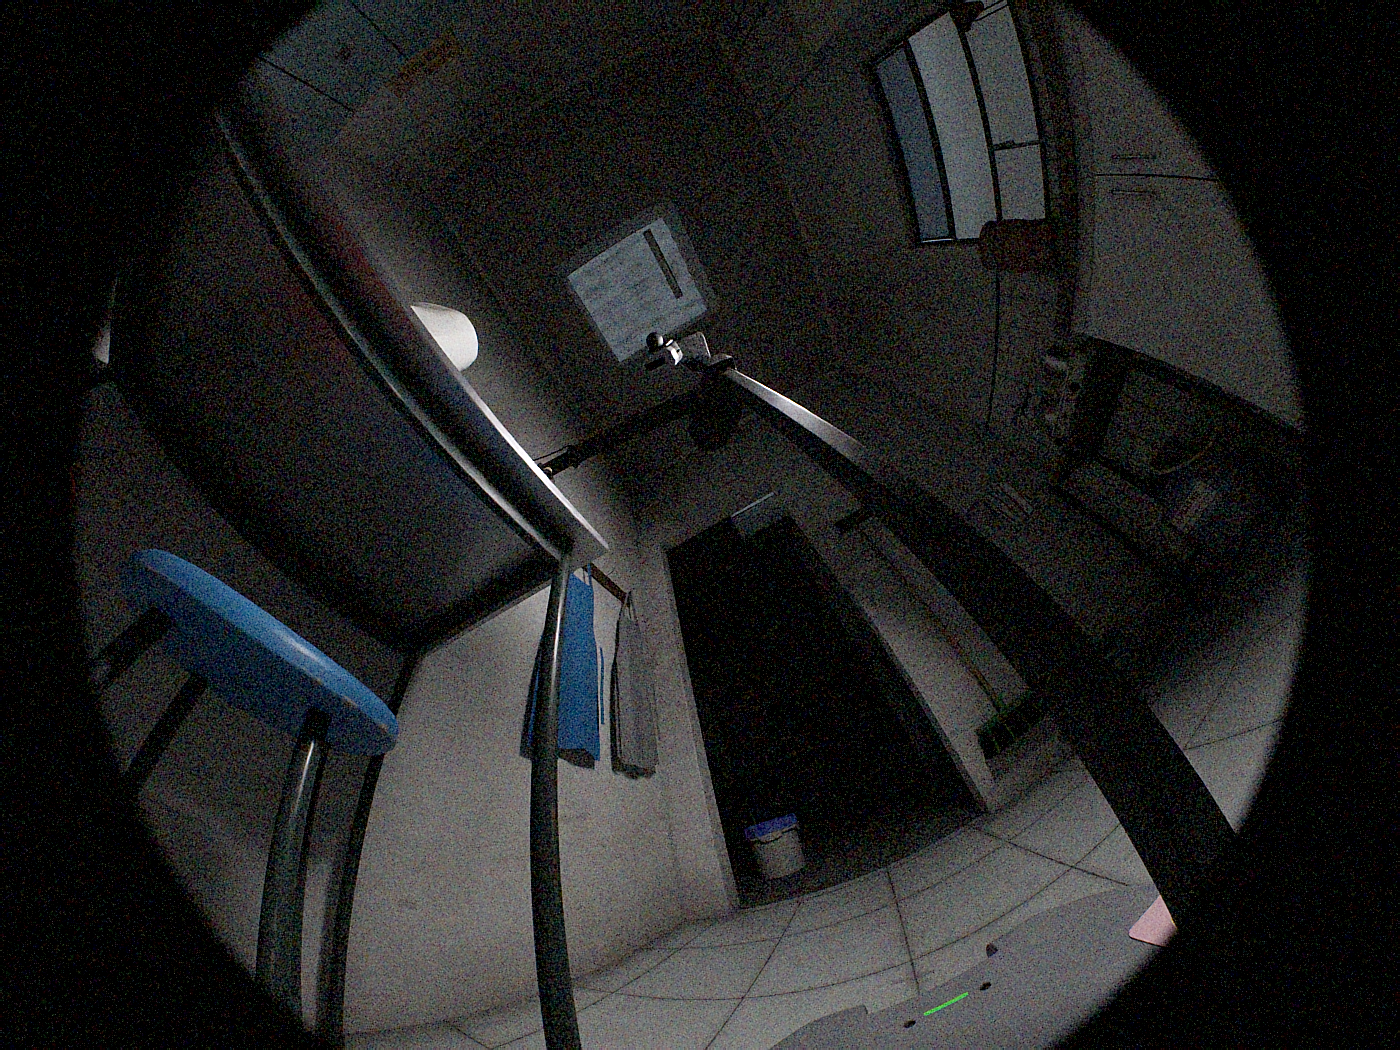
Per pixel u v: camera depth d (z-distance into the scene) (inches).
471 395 11.60
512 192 56.34
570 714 33.54
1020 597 4.95
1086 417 24.23
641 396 103.87
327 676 4.59
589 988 10.62
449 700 21.95
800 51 28.38
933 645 38.31
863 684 125.63
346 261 6.30
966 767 25.45
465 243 60.73
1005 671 29.66
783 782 119.42
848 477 11.06
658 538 92.55
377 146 24.08
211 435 6.20
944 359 59.81
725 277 85.00
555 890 5.22
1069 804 10.50
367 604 16.64
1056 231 17.32
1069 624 3.93
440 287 45.83
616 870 25.10
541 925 4.27
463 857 14.08
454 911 10.36
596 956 15.09
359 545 13.86
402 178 37.18
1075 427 24.77
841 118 37.27
